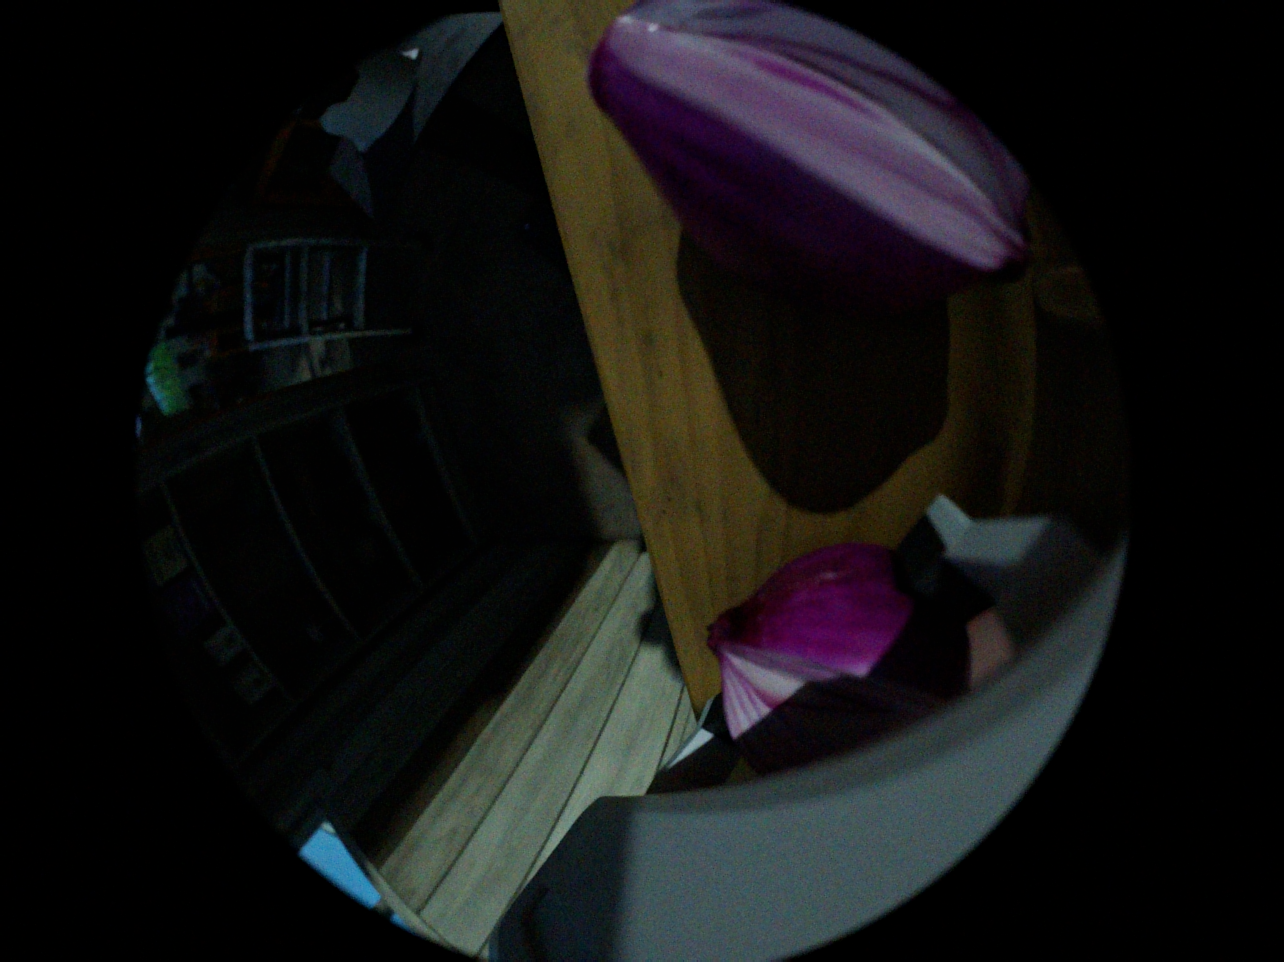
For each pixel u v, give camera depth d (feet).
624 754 1.531
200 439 1.629
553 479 4.139
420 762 1.498
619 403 0.314
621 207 0.230
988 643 0.186
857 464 0.254
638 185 0.215
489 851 0.931
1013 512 0.193
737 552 0.337
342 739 1.576
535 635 2.775
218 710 0.991
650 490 0.343
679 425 0.302
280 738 1.362
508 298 3.286
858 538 0.280
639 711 1.819
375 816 0.986
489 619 3.142
